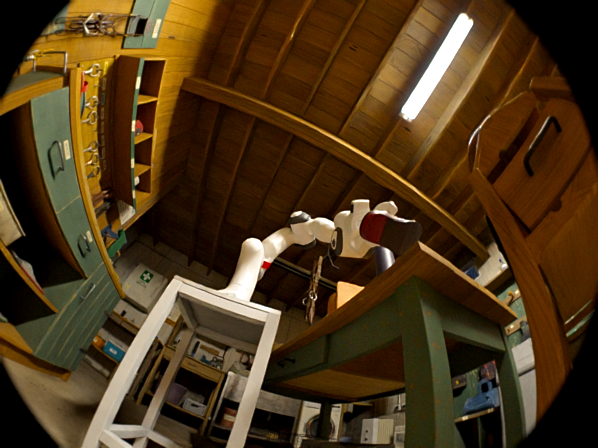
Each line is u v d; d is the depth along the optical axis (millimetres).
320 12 1203
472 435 837
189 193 2749
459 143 1612
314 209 2510
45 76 245
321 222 1005
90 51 498
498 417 738
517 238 171
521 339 1003
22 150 314
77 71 309
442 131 1469
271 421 2252
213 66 1670
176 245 3553
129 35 641
